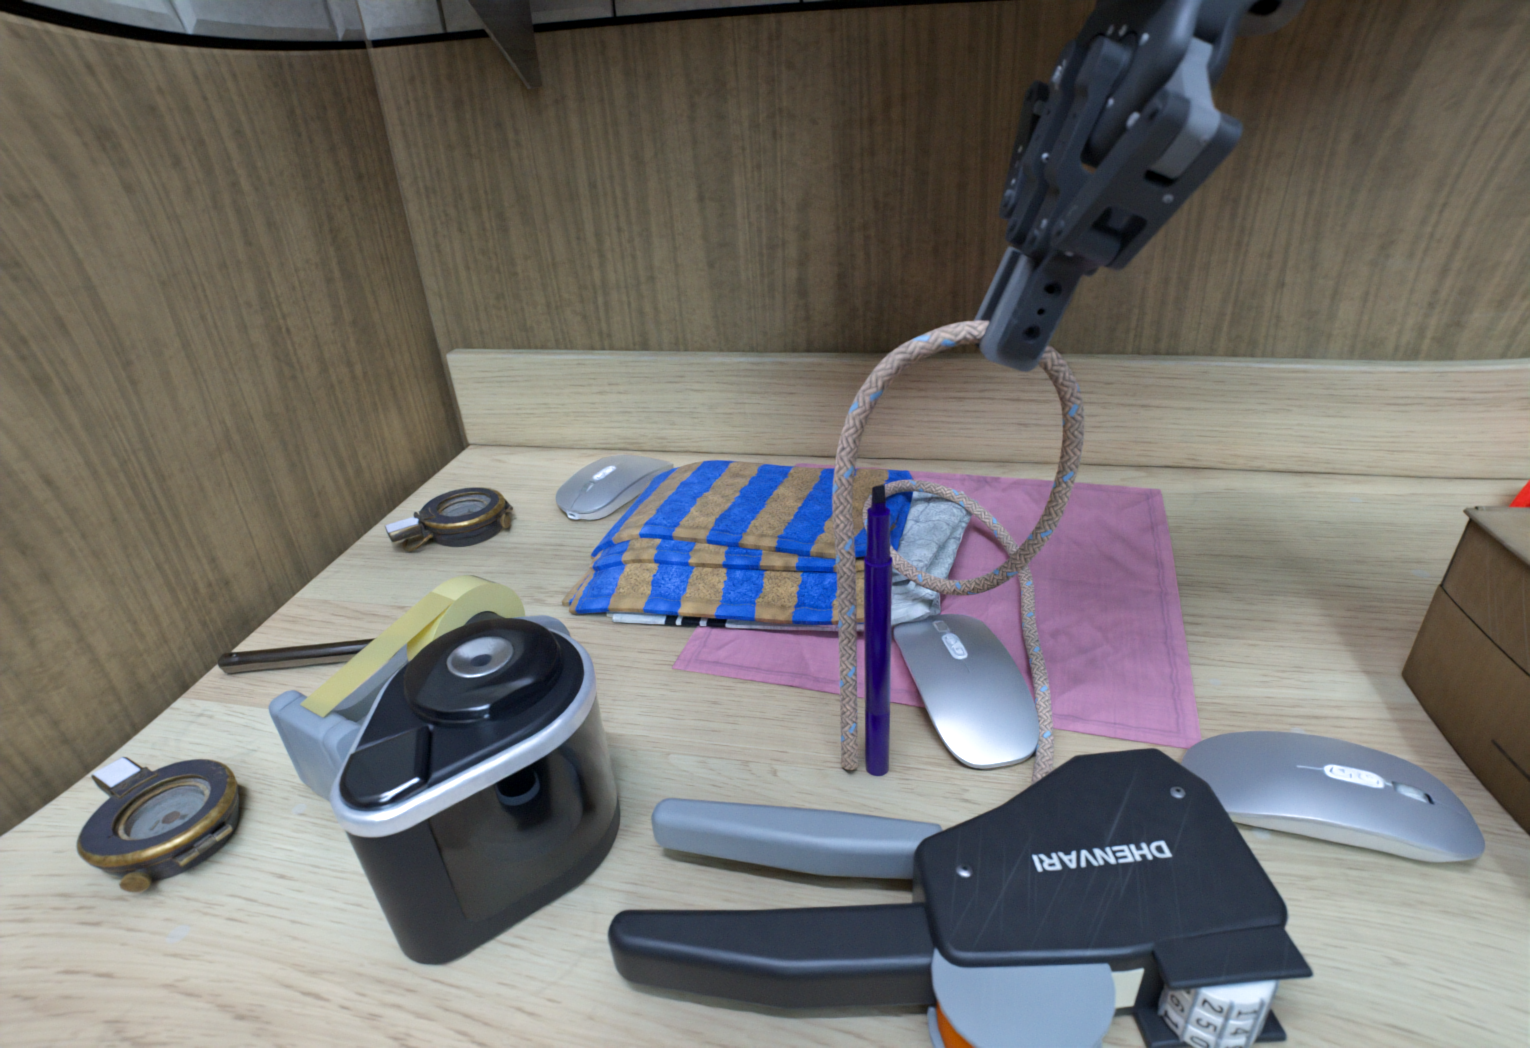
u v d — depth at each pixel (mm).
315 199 630
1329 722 437
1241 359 648
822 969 304
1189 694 462
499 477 752
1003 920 307
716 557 554
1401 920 341
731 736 456
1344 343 640
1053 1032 274
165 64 510
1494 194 579
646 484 706
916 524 587
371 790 308
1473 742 402
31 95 451
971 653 465
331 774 406
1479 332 620
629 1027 323
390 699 354
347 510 688
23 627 445
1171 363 652
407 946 343
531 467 767
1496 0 539
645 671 507
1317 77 562
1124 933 299
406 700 347
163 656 523
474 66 664
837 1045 312
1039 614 532
